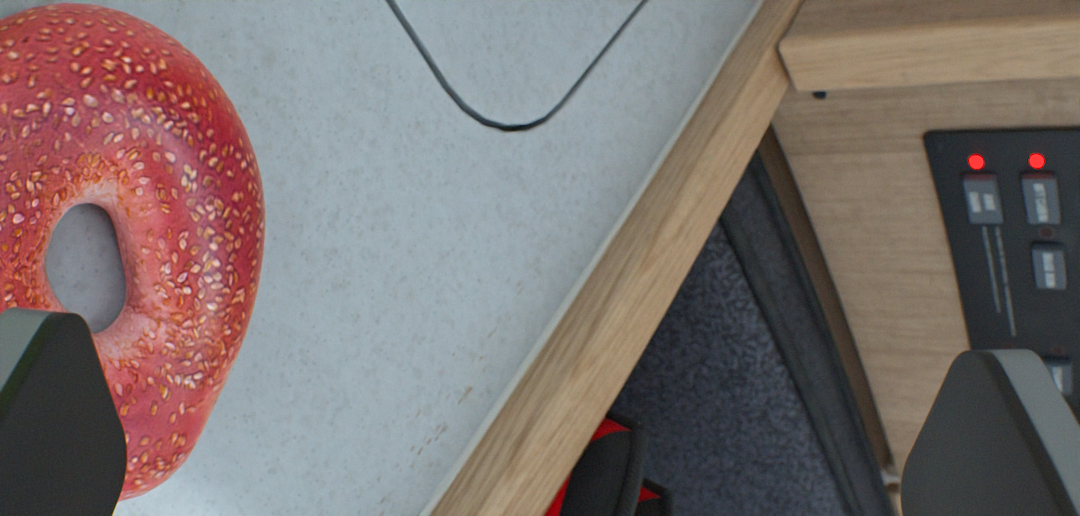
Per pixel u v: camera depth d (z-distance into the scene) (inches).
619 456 9.57
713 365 17.37
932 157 13.55
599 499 9.23
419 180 8.81
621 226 11.14
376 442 8.44
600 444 9.67
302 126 7.78
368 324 8.37
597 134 10.88
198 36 6.95
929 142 13.37
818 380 17.83
